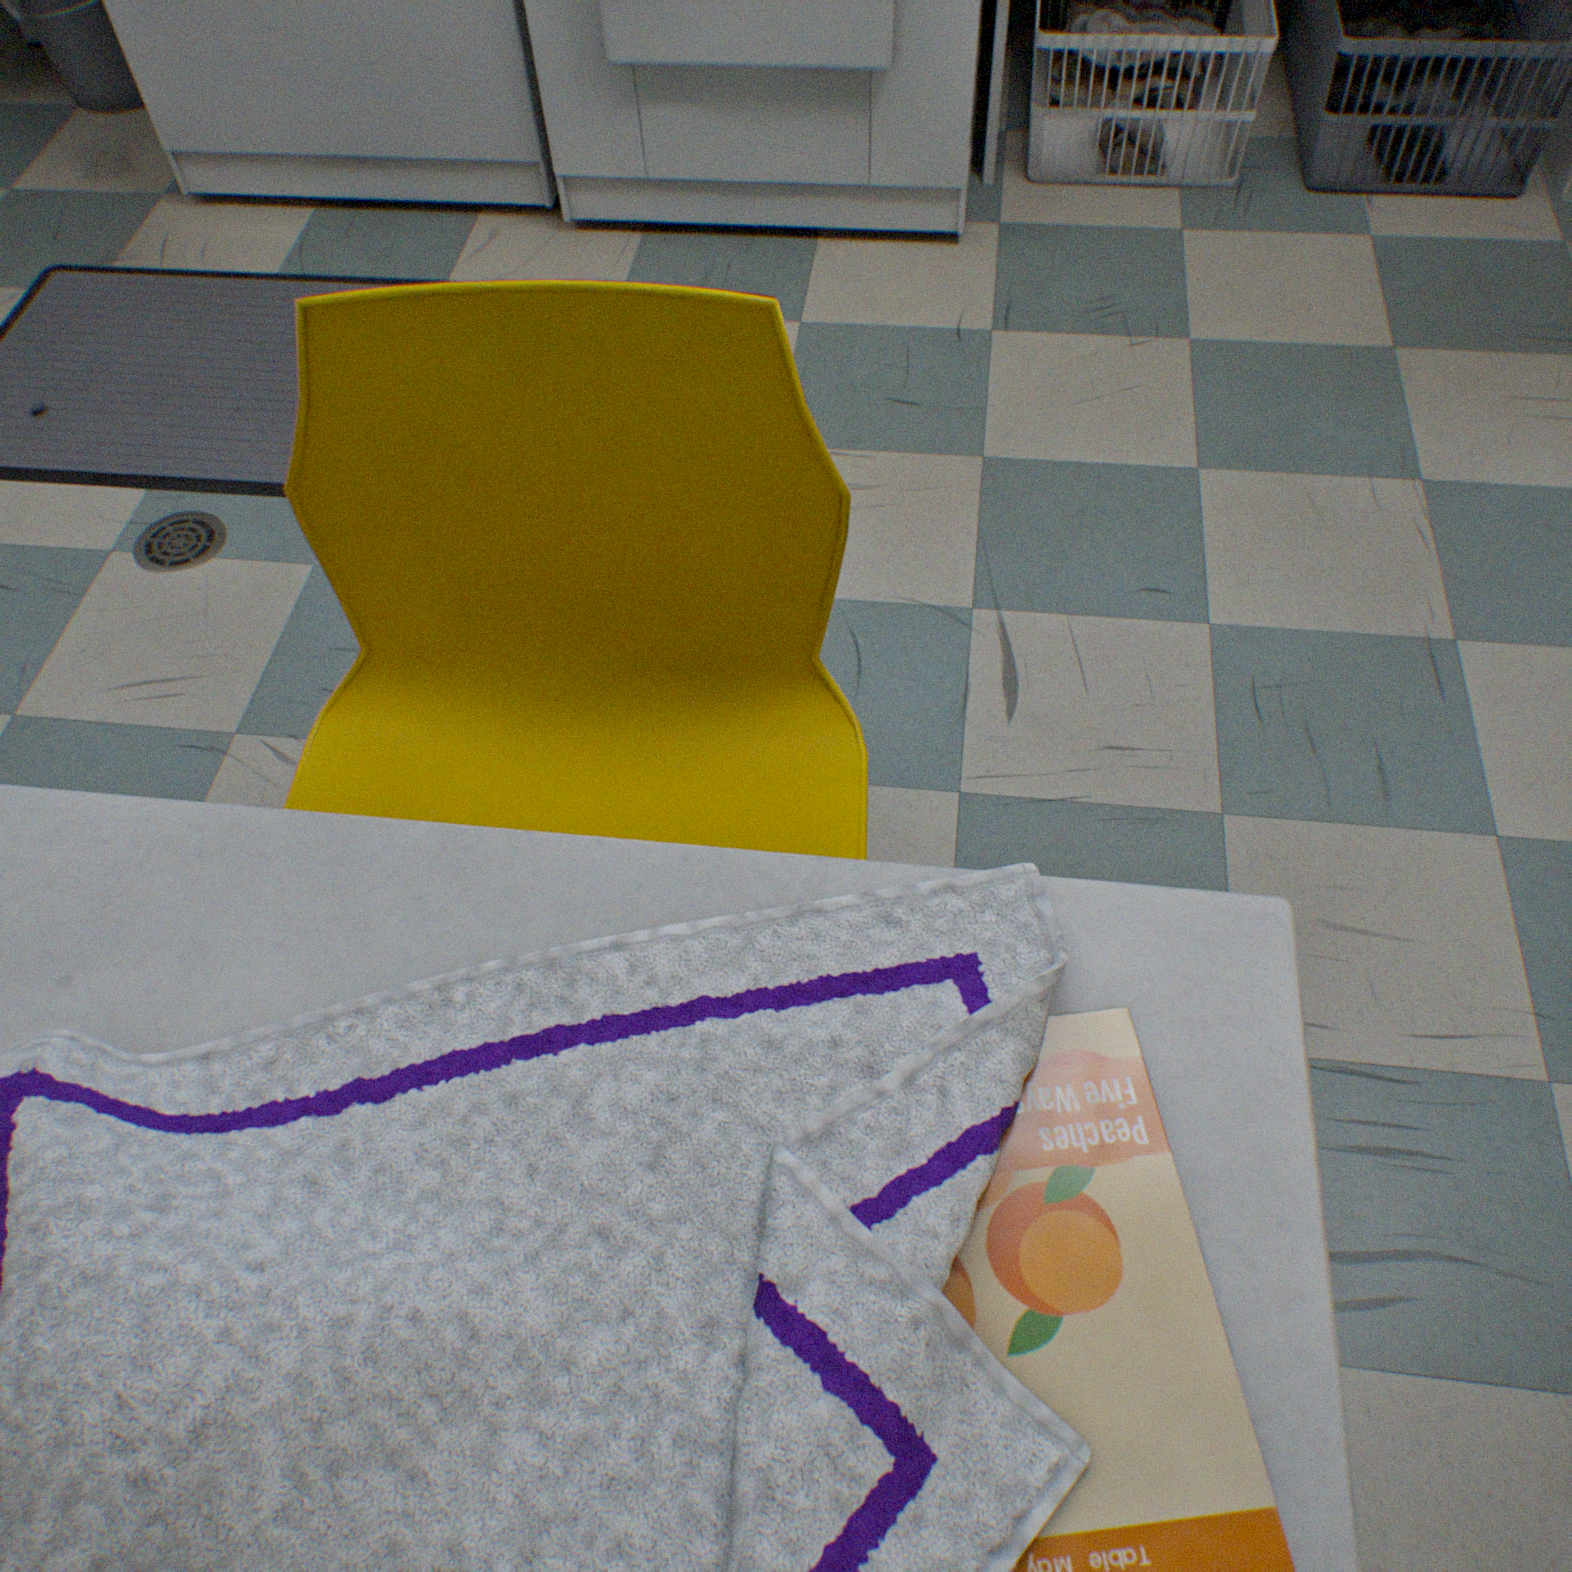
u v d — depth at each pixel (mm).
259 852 745
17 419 2166
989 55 2743
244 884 733
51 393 2202
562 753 1149
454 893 724
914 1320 558
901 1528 526
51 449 2117
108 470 2082
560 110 2239
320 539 1080
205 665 1841
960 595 1861
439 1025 673
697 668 1149
